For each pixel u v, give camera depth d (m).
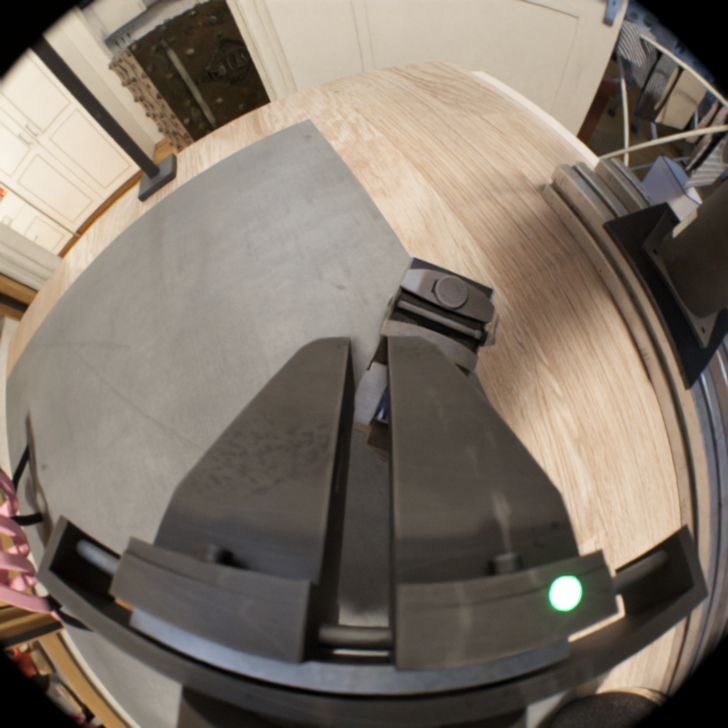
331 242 0.201
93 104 0.118
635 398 0.147
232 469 0.054
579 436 0.151
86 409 0.209
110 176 1.277
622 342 0.157
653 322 0.129
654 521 0.121
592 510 0.138
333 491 0.054
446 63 0.259
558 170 0.153
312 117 0.248
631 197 0.140
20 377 0.258
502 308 0.176
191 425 0.187
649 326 0.139
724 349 0.102
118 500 0.184
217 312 0.203
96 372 0.215
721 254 0.061
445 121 0.222
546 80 0.355
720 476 0.082
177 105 0.666
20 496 0.214
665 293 0.115
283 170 0.228
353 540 0.157
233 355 0.193
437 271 0.117
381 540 0.155
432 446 0.057
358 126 0.233
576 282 0.172
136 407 0.198
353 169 0.218
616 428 0.146
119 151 1.156
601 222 0.141
